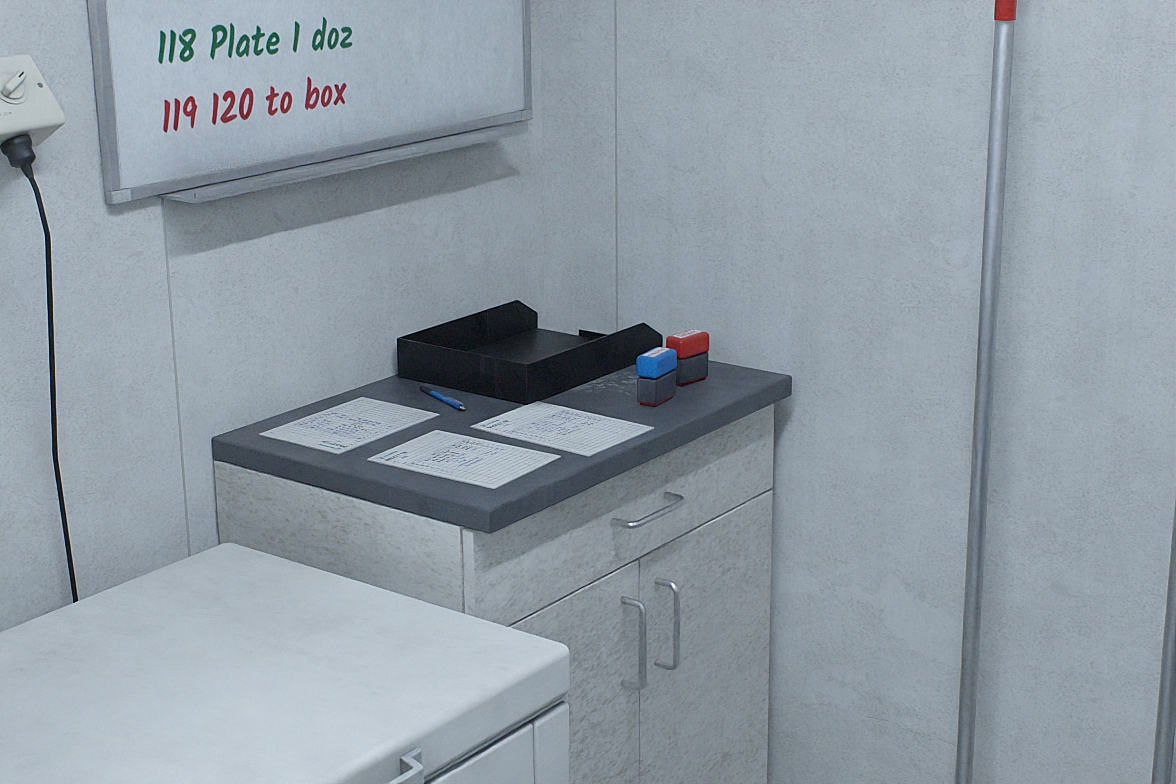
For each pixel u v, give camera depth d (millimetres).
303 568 2467
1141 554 2662
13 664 2197
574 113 3068
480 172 3010
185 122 2492
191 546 2648
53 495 2441
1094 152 2561
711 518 2839
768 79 2837
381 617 2314
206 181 2533
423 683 2138
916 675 2935
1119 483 2655
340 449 2574
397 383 2877
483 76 2955
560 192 3125
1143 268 2559
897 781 3005
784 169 2858
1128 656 2712
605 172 3060
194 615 2326
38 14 2300
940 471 2822
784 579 3042
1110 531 2681
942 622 2884
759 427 2907
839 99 2773
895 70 2708
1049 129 2591
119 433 2510
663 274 3039
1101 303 2607
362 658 2203
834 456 2928
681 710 2863
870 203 2784
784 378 2886
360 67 2734
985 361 2616
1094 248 2594
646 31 2947
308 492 2544
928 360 2789
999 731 2870
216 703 2095
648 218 3030
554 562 2534
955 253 2721
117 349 2484
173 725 2046
